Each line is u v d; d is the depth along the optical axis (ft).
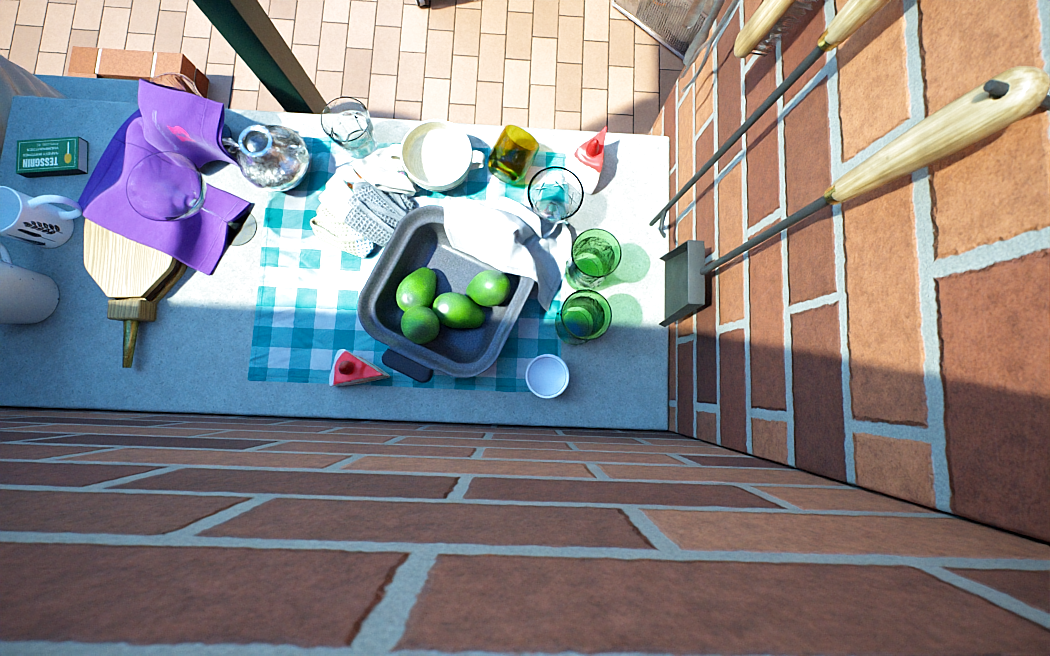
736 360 1.968
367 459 1.408
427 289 2.603
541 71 6.230
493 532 0.761
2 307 2.409
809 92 1.540
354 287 2.787
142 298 2.687
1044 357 0.818
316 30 6.156
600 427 2.760
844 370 1.317
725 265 2.116
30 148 2.739
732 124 2.110
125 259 2.620
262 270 2.775
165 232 2.627
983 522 0.915
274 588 0.529
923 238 1.077
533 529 0.785
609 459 1.606
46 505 0.810
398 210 2.711
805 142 1.550
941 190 1.036
